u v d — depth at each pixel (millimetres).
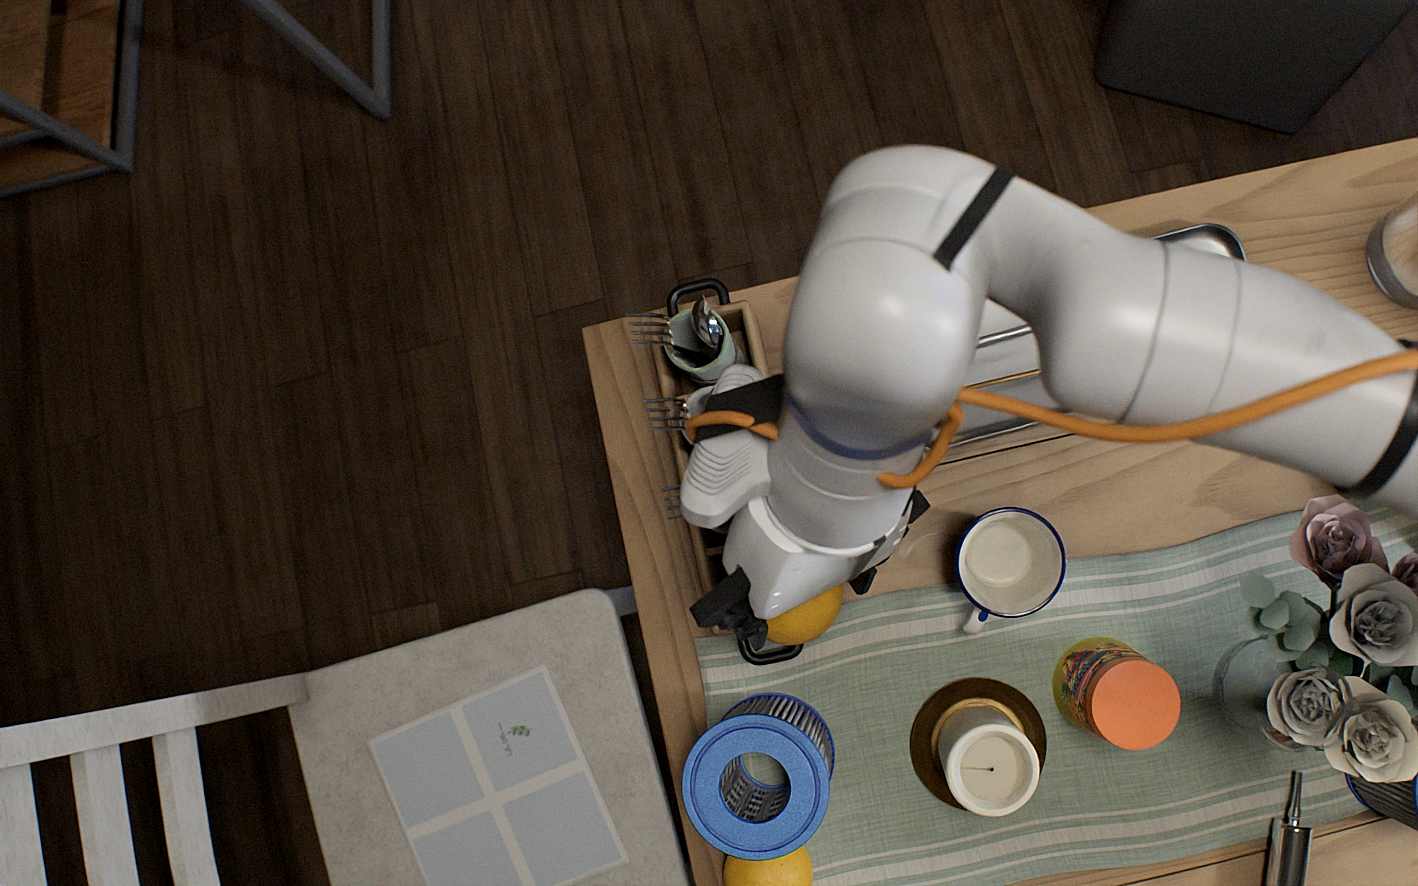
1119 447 877
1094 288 360
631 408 941
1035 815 852
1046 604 784
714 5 1775
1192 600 853
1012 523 866
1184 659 849
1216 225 869
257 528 1788
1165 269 361
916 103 1705
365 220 1823
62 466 1863
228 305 1845
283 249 1841
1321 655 590
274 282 1836
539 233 1772
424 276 1794
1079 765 852
